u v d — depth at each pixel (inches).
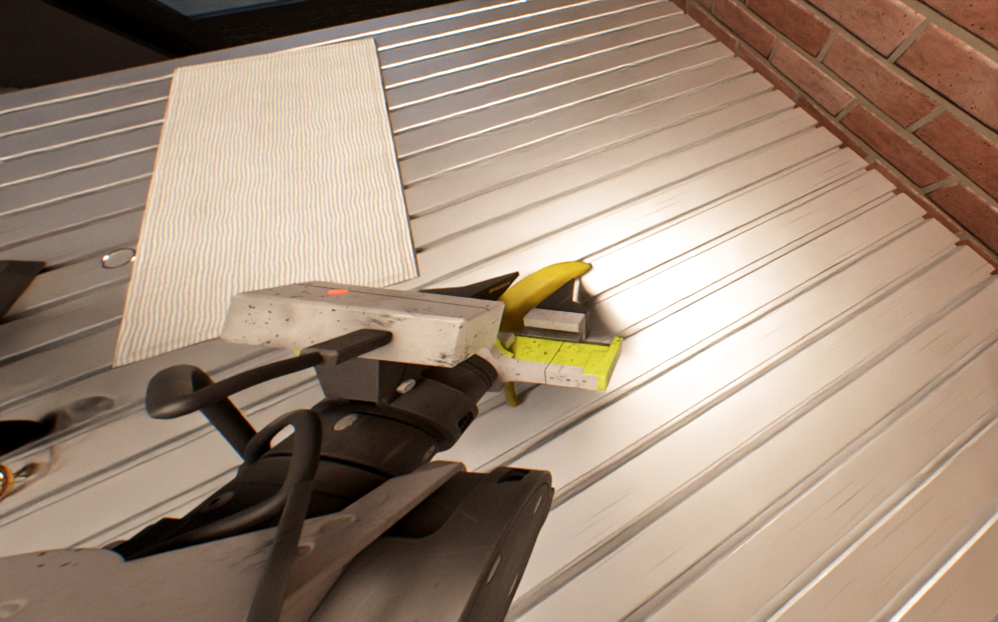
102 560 2.63
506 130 13.75
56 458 8.11
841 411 9.58
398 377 4.90
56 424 8.41
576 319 7.76
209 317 9.65
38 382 8.80
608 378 6.92
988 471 9.10
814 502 8.56
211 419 4.24
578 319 7.77
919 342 10.64
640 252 11.54
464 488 4.20
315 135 12.90
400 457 4.67
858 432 9.36
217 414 4.25
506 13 17.46
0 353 9.06
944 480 8.94
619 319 10.43
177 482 8.03
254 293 4.39
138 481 8.00
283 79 14.17
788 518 8.38
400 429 4.83
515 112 14.25
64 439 8.62
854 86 18.41
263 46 15.25
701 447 8.98
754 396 9.63
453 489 4.16
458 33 16.68
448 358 4.33
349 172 12.21
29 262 9.97
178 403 2.64
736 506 8.43
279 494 3.29
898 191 20.43
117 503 7.80
